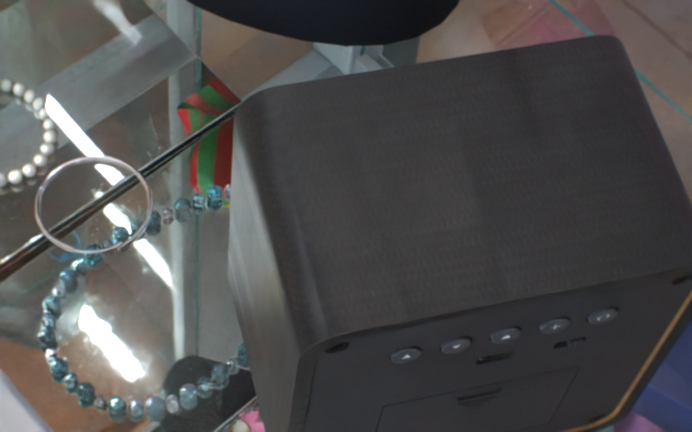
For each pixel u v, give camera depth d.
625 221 0.326
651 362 0.370
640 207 0.328
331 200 0.322
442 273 0.315
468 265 0.317
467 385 0.354
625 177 0.332
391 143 0.331
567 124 0.338
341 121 0.333
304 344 0.309
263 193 0.328
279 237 0.321
